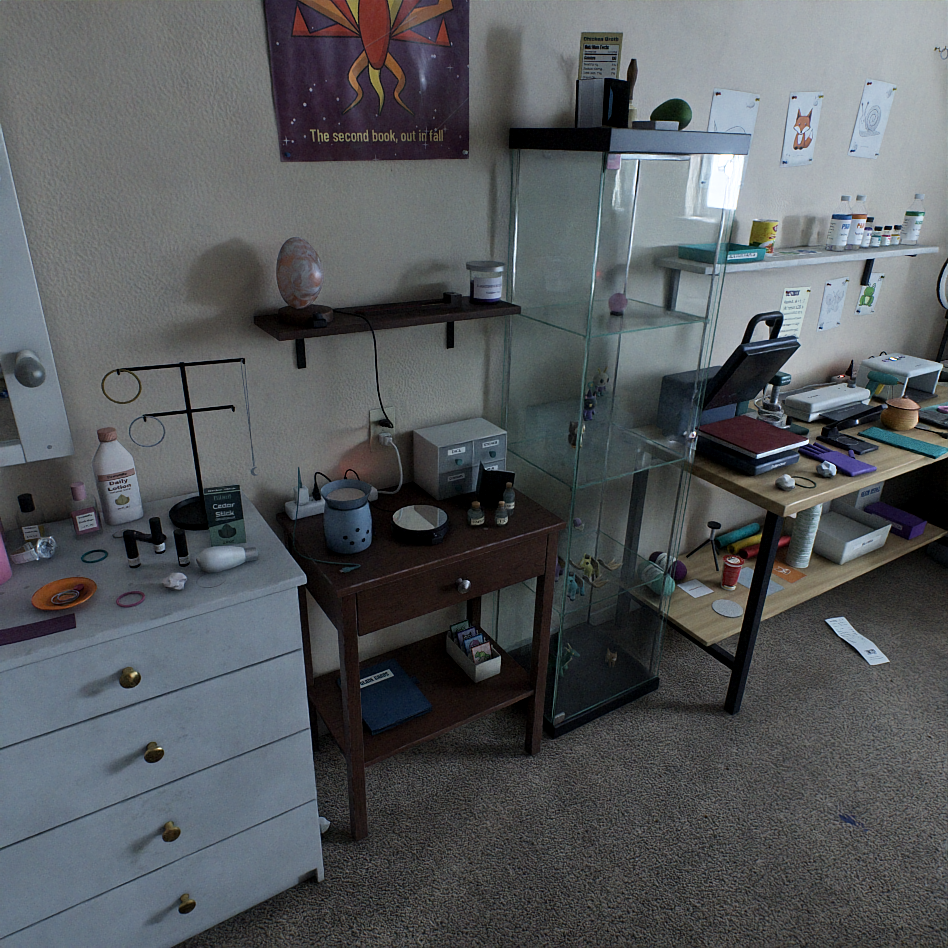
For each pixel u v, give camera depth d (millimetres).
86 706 1202
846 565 2686
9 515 1458
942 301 2890
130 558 1330
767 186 2284
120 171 1343
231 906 1551
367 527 1584
